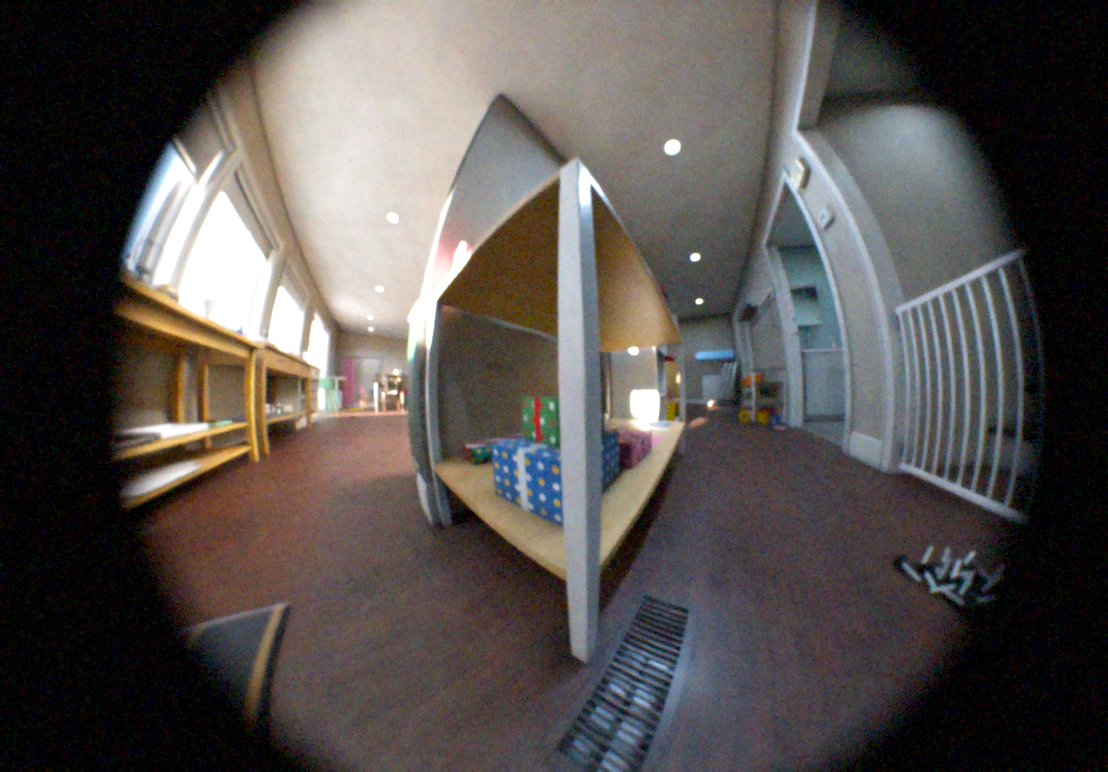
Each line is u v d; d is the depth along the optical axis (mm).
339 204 850
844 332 589
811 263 1463
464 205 565
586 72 458
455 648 151
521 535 239
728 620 177
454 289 459
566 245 178
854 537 184
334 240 1196
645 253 2473
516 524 264
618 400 1518
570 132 891
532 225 280
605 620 233
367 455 924
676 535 451
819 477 494
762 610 166
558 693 109
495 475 352
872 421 412
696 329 4834
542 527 261
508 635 196
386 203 1117
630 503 322
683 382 1122
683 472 878
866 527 181
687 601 241
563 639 197
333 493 446
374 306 3057
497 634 194
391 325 4264
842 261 487
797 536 291
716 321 4495
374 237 1459
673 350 5239
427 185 1116
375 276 2166
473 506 311
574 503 169
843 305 569
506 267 398
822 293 1430
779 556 263
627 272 435
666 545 419
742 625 157
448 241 540
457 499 556
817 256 1388
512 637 193
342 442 1065
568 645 186
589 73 464
